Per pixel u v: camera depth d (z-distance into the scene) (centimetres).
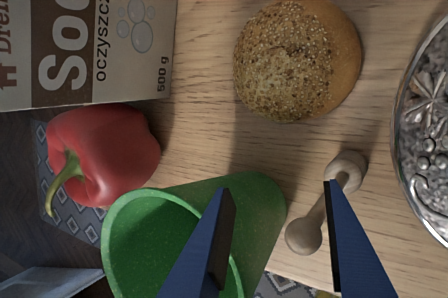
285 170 21.6
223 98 23.0
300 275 22.5
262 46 17.0
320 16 16.0
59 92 17.0
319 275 21.8
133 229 17.2
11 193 232.8
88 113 21.9
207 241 9.7
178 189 14.6
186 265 9.3
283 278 126.5
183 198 12.9
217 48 22.4
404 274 18.9
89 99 18.9
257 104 18.4
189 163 25.7
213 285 9.5
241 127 22.7
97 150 21.2
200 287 8.6
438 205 15.2
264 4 20.2
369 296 7.2
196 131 24.7
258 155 22.4
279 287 128.3
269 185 20.4
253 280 13.9
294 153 21.0
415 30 16.3
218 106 23.3
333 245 8.5
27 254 239.0
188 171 25.9
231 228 11.1
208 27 22.5
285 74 16.7
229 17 21.5
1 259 266.0
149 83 22.9
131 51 20.7
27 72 15.2
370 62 17.7
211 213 10.5
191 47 23.5
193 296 8.5
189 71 24.0
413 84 15.1
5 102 14.7
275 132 21.4
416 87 14.9
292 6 16.6
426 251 18.0
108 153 21.5
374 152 18.5
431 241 17.8
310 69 16.2
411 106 15.2
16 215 235.5
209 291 9.1
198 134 24.7
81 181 24.0
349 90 17.3
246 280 13.0
